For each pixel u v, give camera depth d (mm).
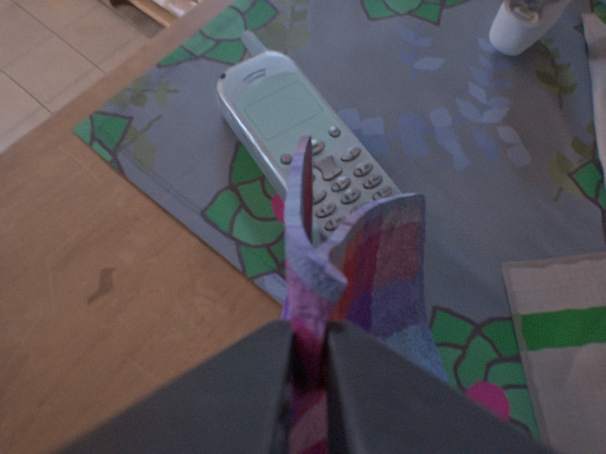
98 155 232
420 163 237
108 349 194
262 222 219
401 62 265
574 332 201
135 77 253
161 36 266
